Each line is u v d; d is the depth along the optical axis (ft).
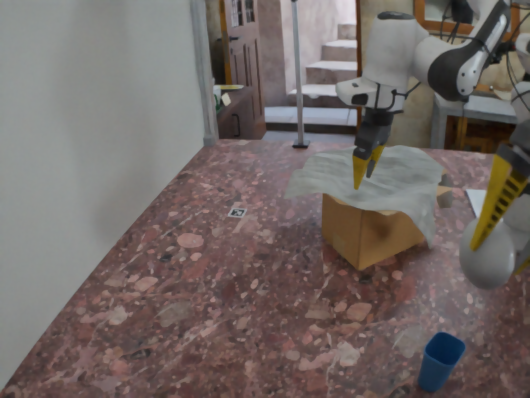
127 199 3.488
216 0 9.132
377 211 2.434
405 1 8.381
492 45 1.868
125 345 2.300
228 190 4.045
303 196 3.832
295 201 3.760
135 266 3.032
